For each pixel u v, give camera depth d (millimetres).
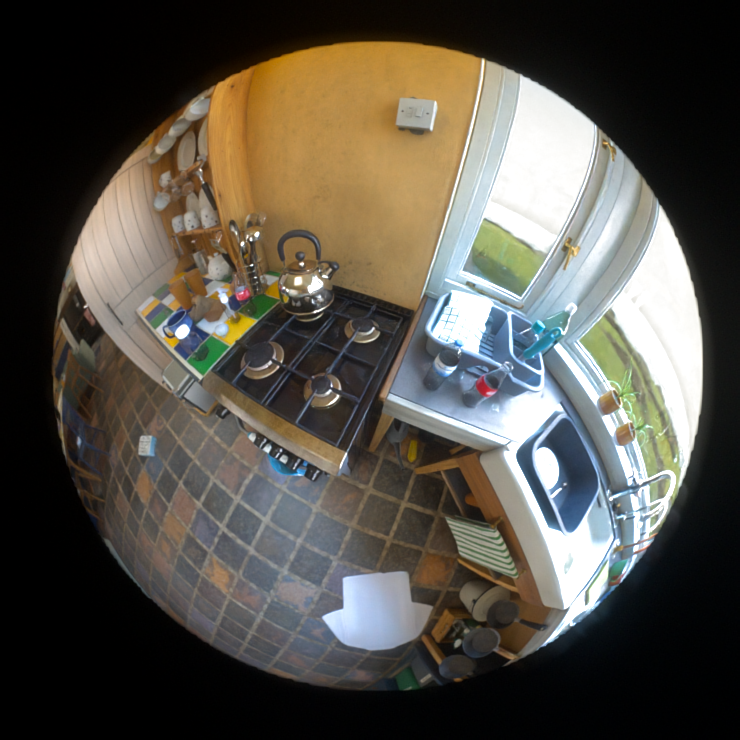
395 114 217
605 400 383
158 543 447
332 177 405
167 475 829
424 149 282
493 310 592
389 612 593
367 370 531
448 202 375
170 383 876
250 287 622
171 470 867
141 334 690
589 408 442
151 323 535
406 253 535
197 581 414
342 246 592
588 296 418
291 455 421
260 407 423
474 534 515
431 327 529
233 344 527
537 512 315
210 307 605
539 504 356
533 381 464
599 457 382
